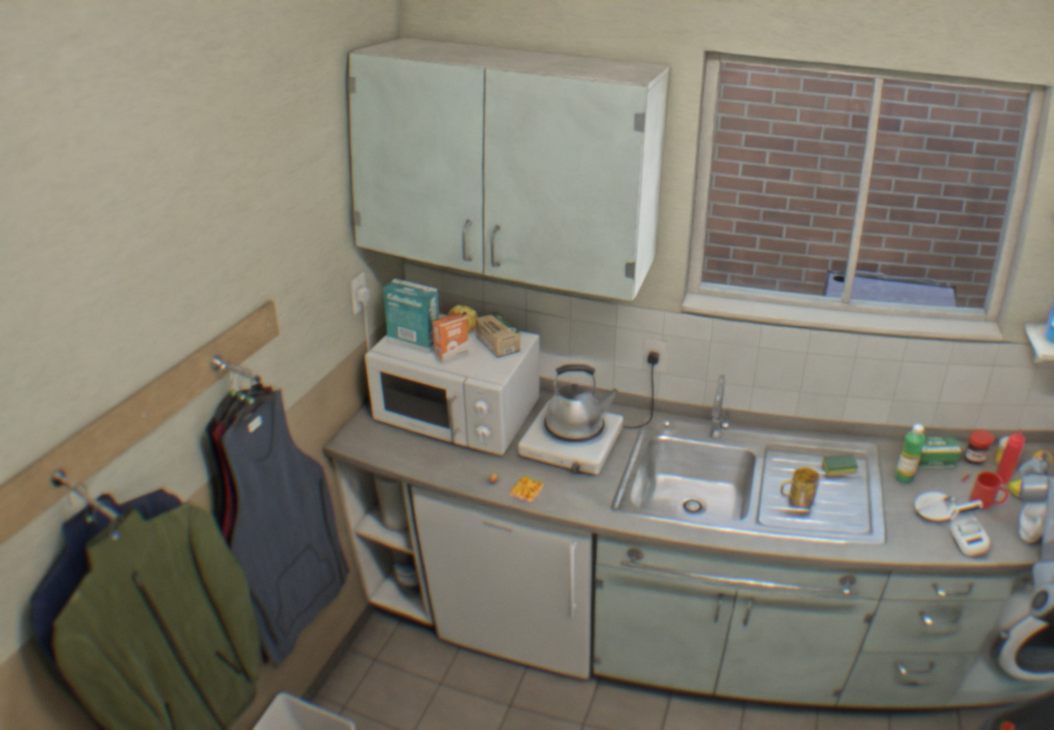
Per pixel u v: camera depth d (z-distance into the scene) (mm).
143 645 845
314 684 1601
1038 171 1963
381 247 2005
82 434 967
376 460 1837
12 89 887
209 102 1411
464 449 1961
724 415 2228
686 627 1744
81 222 1047
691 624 1739
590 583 1783
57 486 873
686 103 2114
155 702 808
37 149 945
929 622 1567
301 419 1752
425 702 1687
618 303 2246
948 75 2041
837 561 1603
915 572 1591
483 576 1845
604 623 1793
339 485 1905
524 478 1857
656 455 2128
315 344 1841
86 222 1059
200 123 1385
